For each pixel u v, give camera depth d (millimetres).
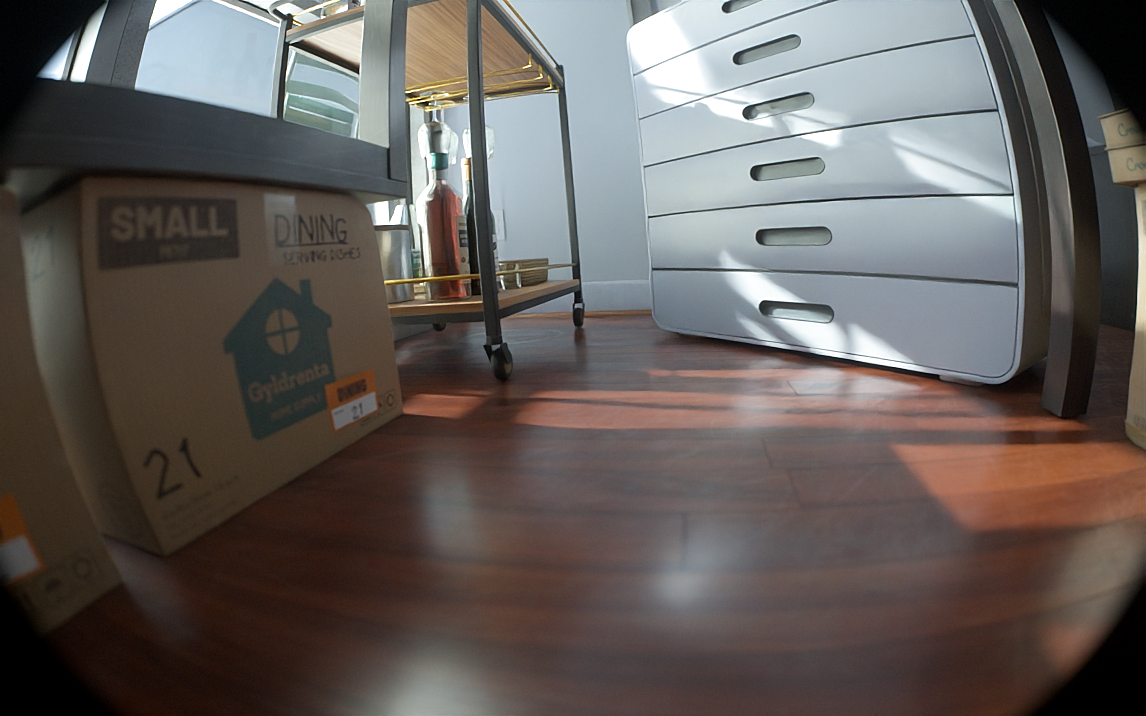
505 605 276
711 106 938
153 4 499
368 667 214
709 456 490
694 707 183
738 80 858
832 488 394
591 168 1609
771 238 921
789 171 844
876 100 638
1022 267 522
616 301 1689
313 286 507
